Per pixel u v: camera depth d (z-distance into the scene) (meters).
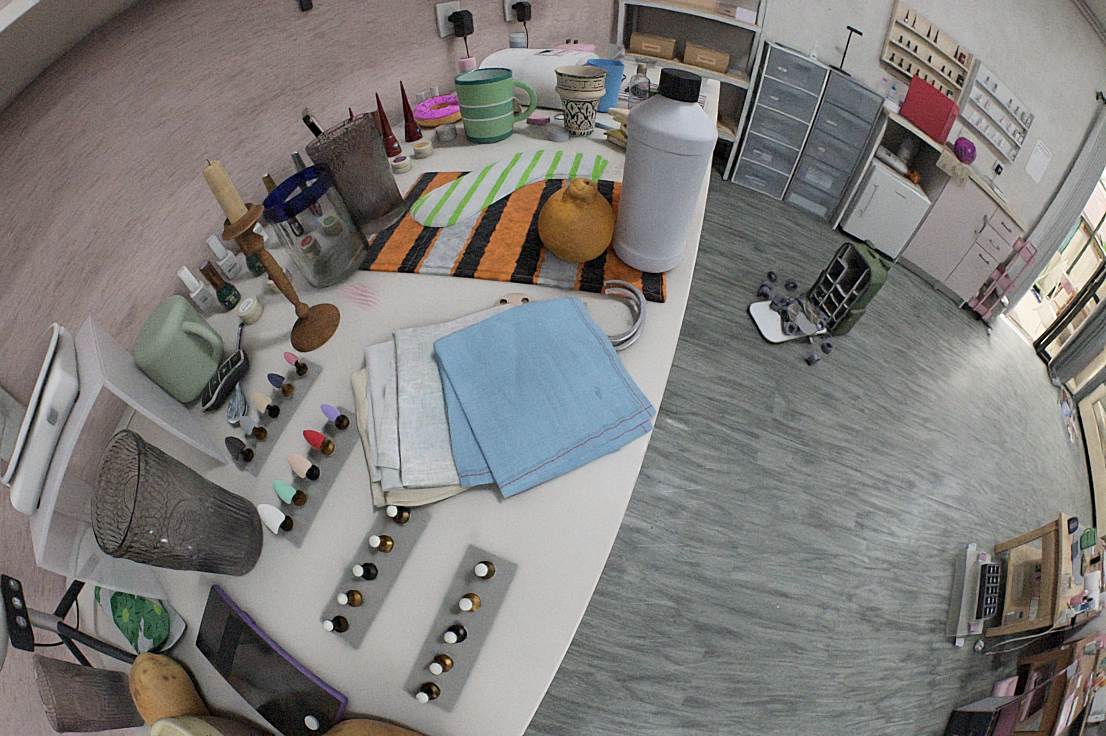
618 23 1.313
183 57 0.166
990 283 1.284
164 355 0.209
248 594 0.177
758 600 0.754
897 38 0.725
